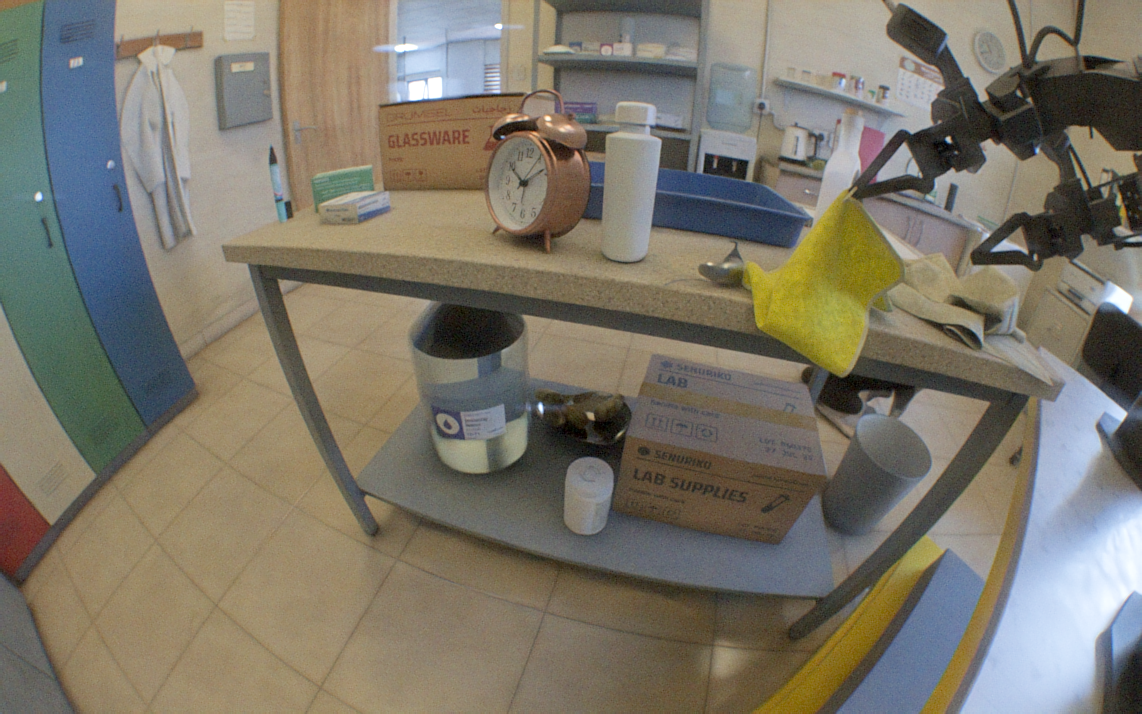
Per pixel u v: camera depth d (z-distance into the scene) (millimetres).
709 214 473
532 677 670
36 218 423
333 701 542
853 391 1279
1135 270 685
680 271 370
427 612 777
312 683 563
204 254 1536
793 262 299
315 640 655
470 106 603
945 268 409
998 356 267
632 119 306
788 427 750
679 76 2012
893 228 1663
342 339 1753
